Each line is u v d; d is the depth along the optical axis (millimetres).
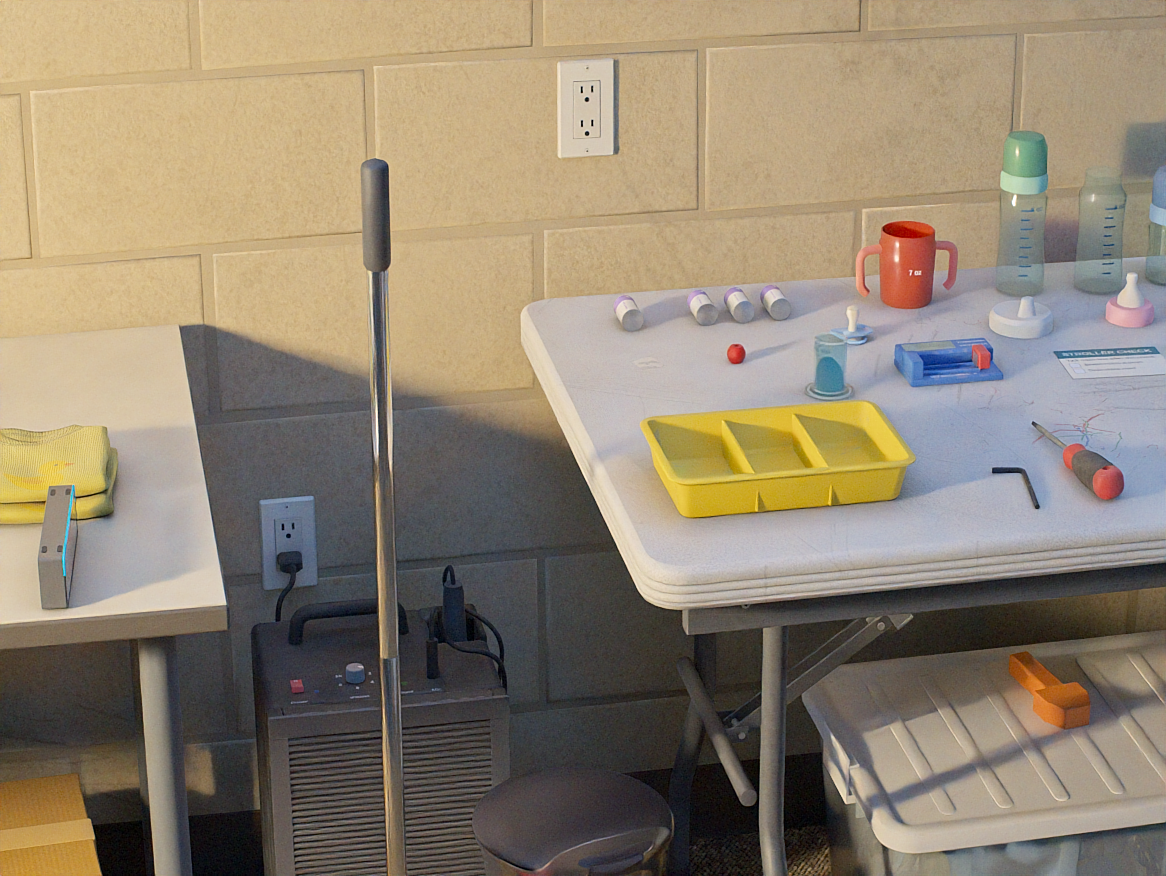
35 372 3232
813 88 3460
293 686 3280
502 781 3312
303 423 3480
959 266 3582
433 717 3265
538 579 3619
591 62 3386
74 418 3108
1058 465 2987
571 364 3249
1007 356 3272
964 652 3558
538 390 3528
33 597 2705
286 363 3449
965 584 2881
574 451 3108
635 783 3272
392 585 2882
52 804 3374
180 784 2814
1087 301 3438
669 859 3654
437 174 3402
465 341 3485
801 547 2806
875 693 3465
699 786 3766
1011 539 2827
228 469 3481
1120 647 3576
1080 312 3403
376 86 3349
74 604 2692
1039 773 3285
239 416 3461
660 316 3389
